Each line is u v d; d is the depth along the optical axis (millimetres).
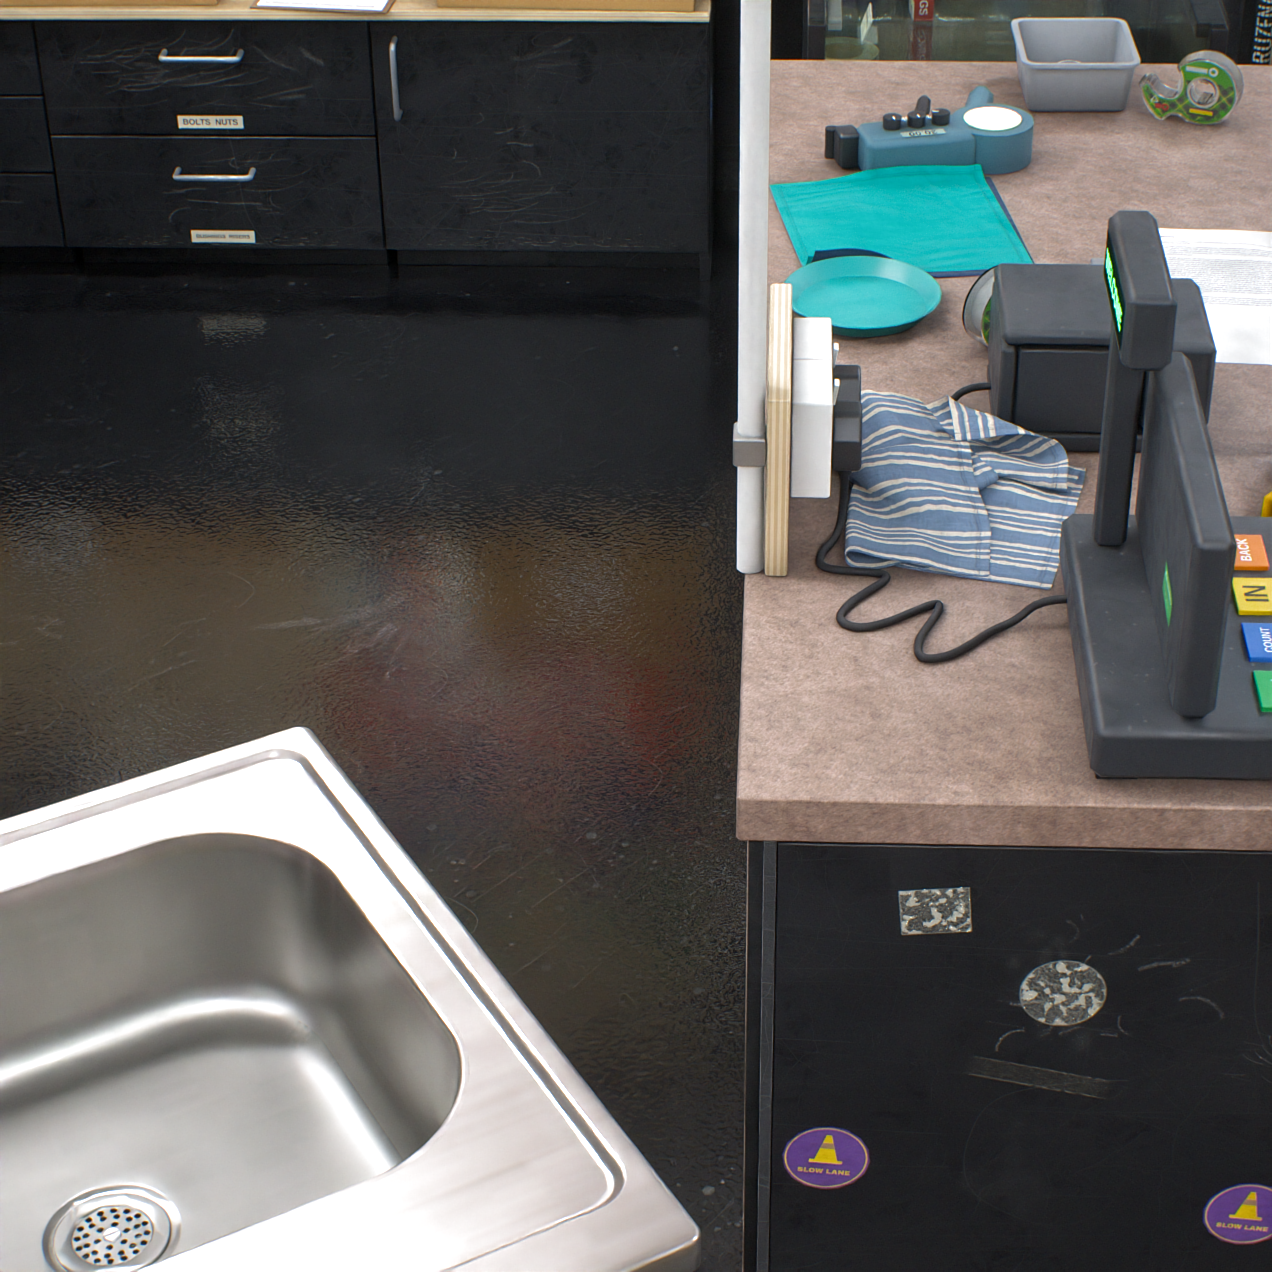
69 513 3983
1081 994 1967
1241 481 2229
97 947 1904
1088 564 2032
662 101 4393
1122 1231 2107
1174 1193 2080
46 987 1898
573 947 3153
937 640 2038
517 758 3464
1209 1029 1981
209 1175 1839
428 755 3471
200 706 3568
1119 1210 2094
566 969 3121
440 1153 1629
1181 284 2299
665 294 4557
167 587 3811
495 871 3272
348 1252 1562
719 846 3308
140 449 4139
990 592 2092
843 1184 2091
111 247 4670
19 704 3576
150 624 3733
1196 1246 2113
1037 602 2042
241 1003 1964
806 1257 2141
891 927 1939
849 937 1946
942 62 2995
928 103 2823
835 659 2018
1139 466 2251
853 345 2436
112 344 4430
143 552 3890
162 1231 1797
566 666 3636
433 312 4511
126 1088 1908
